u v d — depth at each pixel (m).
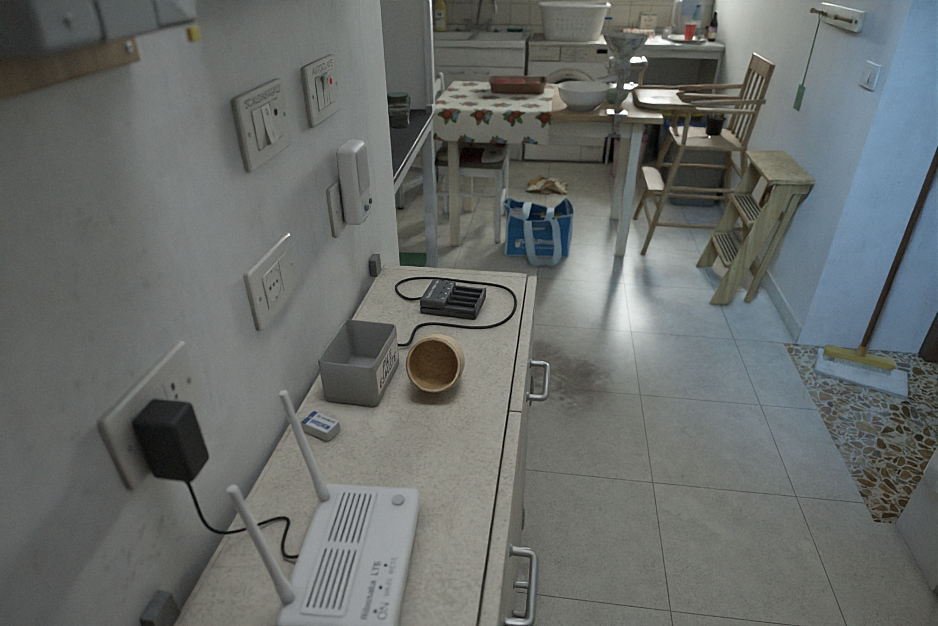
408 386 0.865
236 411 0.682
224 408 0.655
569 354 2.432
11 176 0.374
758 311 2.708
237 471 0.694
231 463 0.679
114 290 0.474
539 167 4.460
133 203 0.488
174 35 0.522
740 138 2.973
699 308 2.733
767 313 2.693
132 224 0.489
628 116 2.738
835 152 2.261
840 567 1.588
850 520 1.719
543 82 3.256
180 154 0.545
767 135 3.028
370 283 1.161
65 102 0.411
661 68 4.582
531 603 0.682
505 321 1.007
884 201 2.130
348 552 0.591
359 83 1.012
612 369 2.345
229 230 0.639
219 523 0.661
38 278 0.401
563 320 2.651
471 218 3.637
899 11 1.870
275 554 0.626
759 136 3.150
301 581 0.564
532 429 2.058
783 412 2.123
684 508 1.765
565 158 4.541
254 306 0.695
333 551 0.590
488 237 3.401
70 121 0.417
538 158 4.572
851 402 2.166
